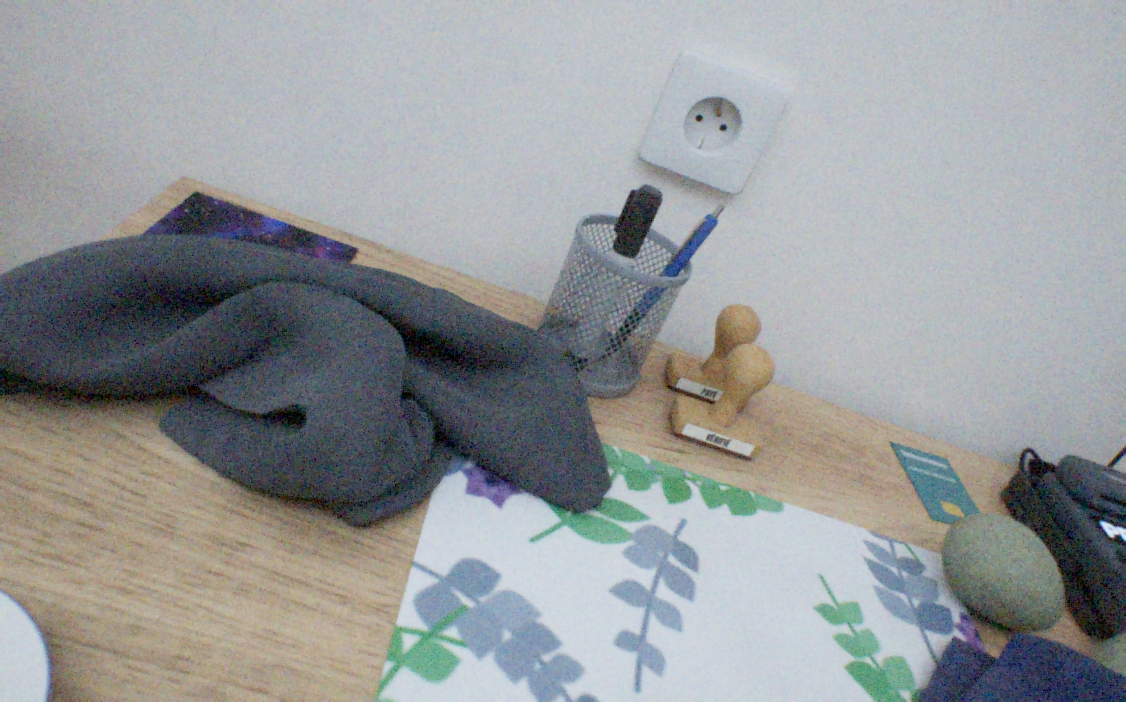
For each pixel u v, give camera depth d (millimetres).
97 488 358
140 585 328
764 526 504
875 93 568
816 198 608
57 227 652
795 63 560
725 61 562
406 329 459
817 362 678
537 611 387
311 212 634
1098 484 579
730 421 550
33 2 566
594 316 526
